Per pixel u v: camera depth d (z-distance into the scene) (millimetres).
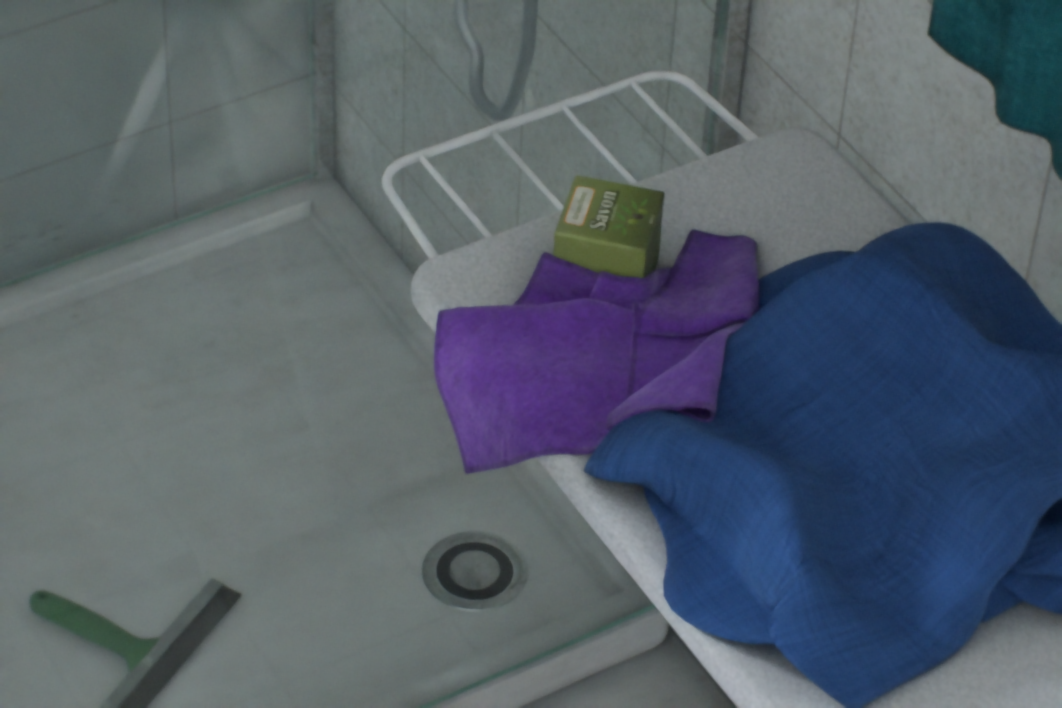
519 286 2149
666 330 2096
